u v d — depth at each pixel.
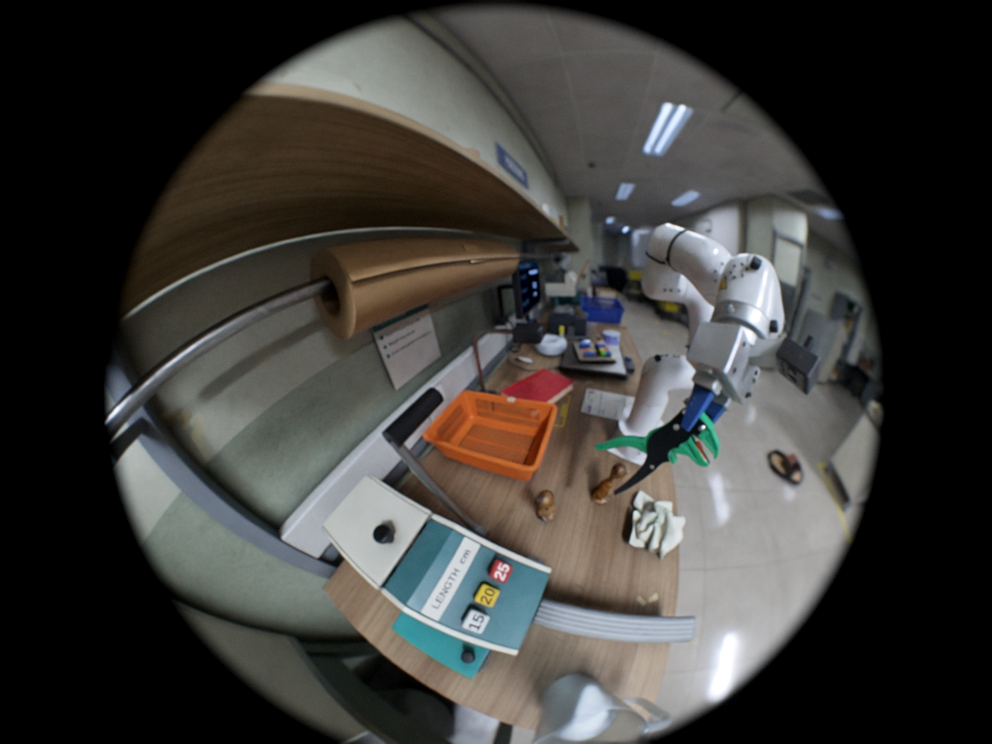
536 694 0.095
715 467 1.019
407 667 0.135
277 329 0.234
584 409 0.660
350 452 0.406
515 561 0.209
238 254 0.131
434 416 0.603
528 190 1.212
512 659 0.158
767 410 1.187
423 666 0.142
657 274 0.296
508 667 0.145
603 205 3.642
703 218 2.227
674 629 0.099
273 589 0.159
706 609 0.340
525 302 0.784
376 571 0.168
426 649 0.143
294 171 0.070
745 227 1.241
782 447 0.789
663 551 0.240
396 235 0.416
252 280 0.169
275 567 0.186
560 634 0.186
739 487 0.798
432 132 0.103
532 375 0.821
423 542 0.208
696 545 0.668
